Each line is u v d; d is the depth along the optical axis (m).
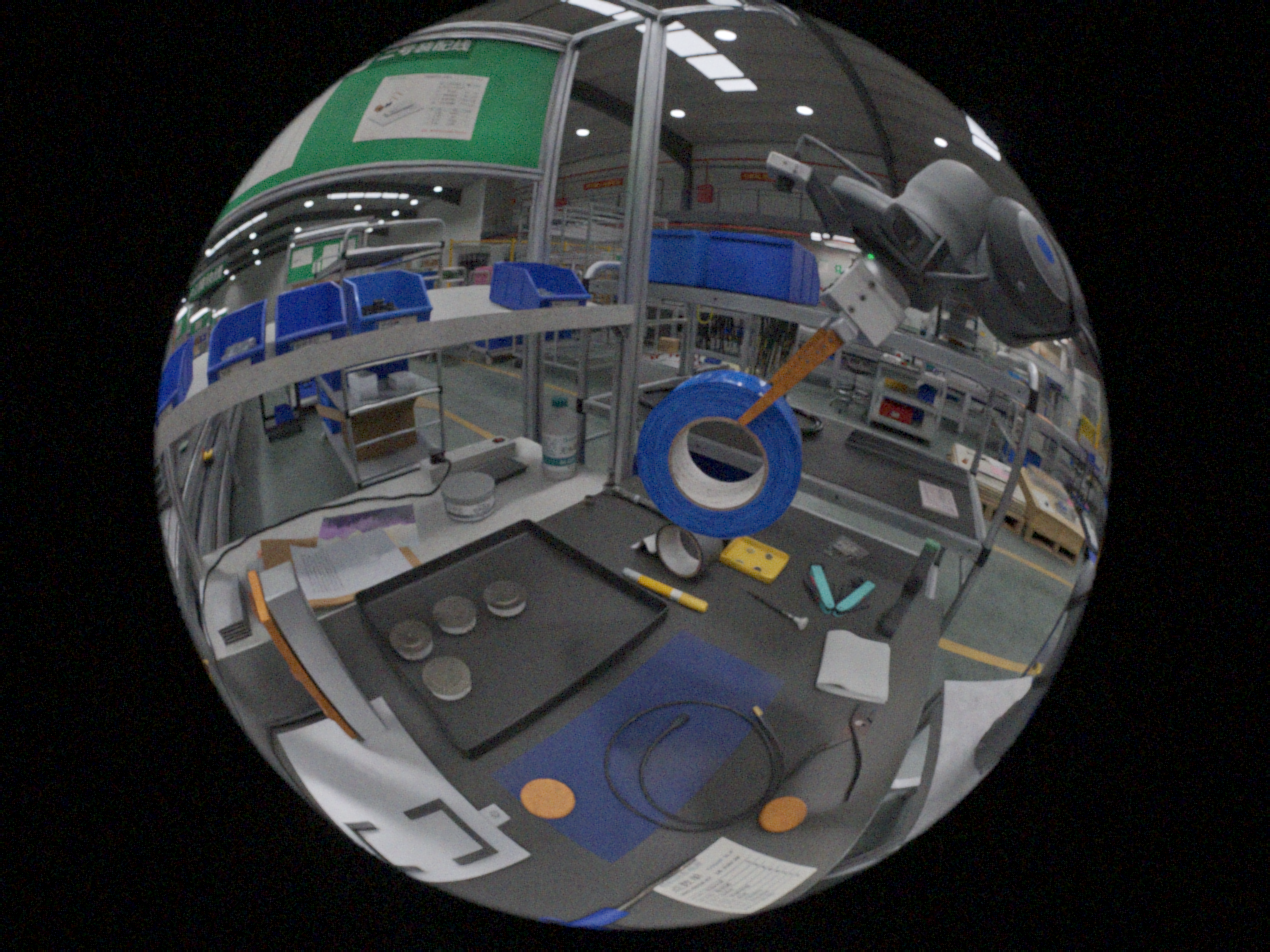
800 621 0.530
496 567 0.617
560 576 0.616
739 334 4.262
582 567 0.639
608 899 0.151
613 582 0.603
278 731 0.203
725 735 0.372
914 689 0.390
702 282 1.012
